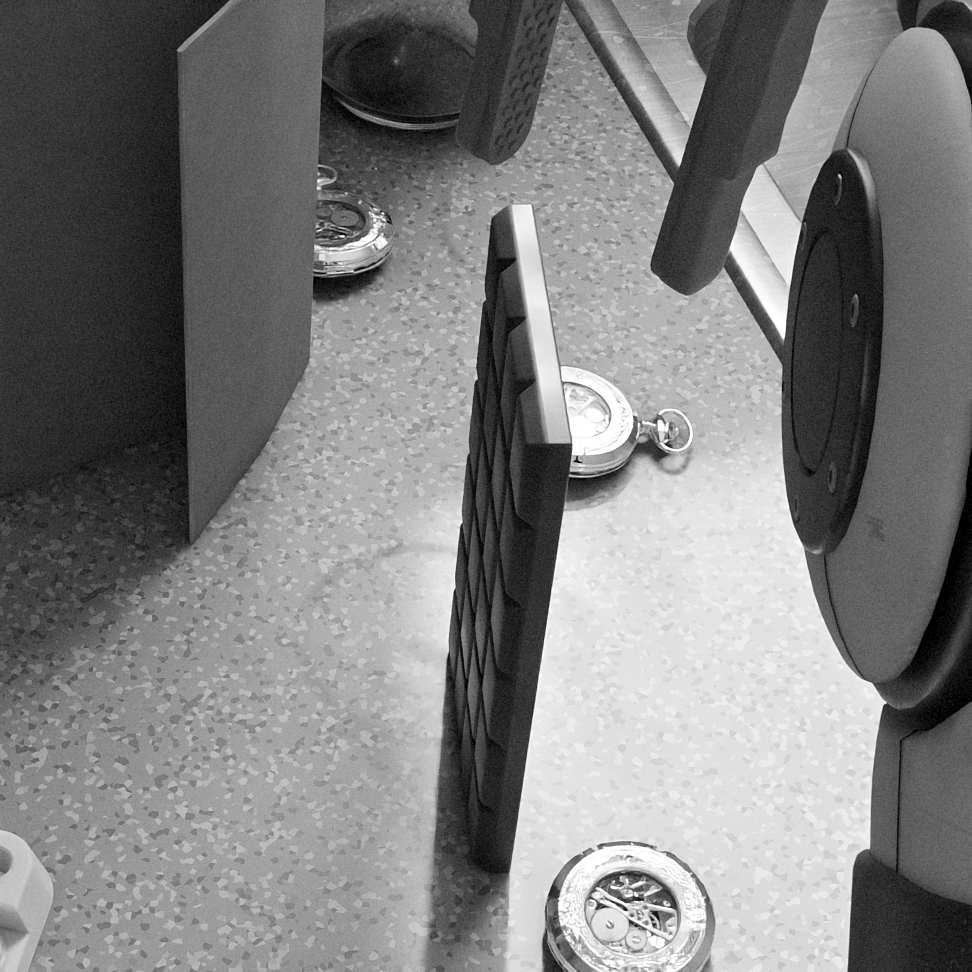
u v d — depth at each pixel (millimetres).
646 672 734
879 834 246
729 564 768
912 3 265
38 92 658
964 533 214
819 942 671
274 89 686
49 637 723
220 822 682
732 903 678
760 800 704
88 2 647
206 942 654
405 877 674
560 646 738
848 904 681
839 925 676
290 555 755
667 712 724
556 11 550
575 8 972
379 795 693
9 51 642
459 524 770
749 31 497
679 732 719
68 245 704
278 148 705
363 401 806
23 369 728
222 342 716
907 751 235
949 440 208
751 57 500
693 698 728
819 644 748
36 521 755
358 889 670
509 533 583
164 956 649
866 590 225
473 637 671
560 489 562
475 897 671
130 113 684
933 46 223
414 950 658
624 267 866
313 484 777
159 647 724
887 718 246
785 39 497
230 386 736
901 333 214
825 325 233
